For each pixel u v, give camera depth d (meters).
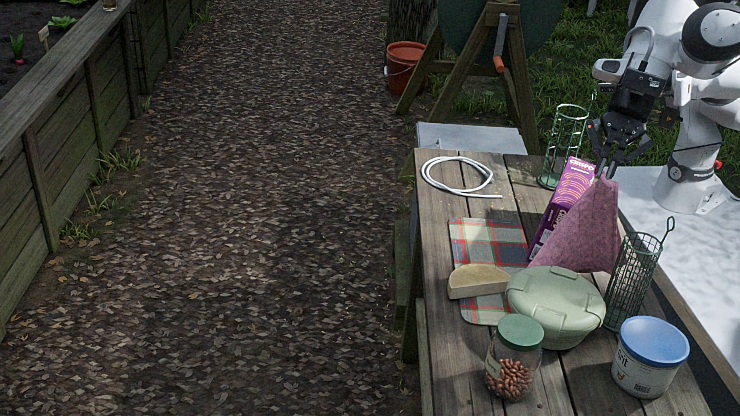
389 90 3.935
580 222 1.370
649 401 1.239
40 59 2.693
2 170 2.231
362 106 3.754
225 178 3.104
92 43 2.700
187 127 3.447
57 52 2.613
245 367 2.223
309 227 2.844
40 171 2.452
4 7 3.106
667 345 1.213
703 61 1.211
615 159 1.318
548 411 1.207
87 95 2.894
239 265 2.626
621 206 2.073
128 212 2.853
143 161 3.173
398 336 2.376
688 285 1.792
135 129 3.406
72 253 2.625
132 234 2.740
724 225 2.024
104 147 3.068
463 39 2.854
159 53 3.901
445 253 1.547
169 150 3.266
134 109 3.460
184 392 2.129
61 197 2.695
